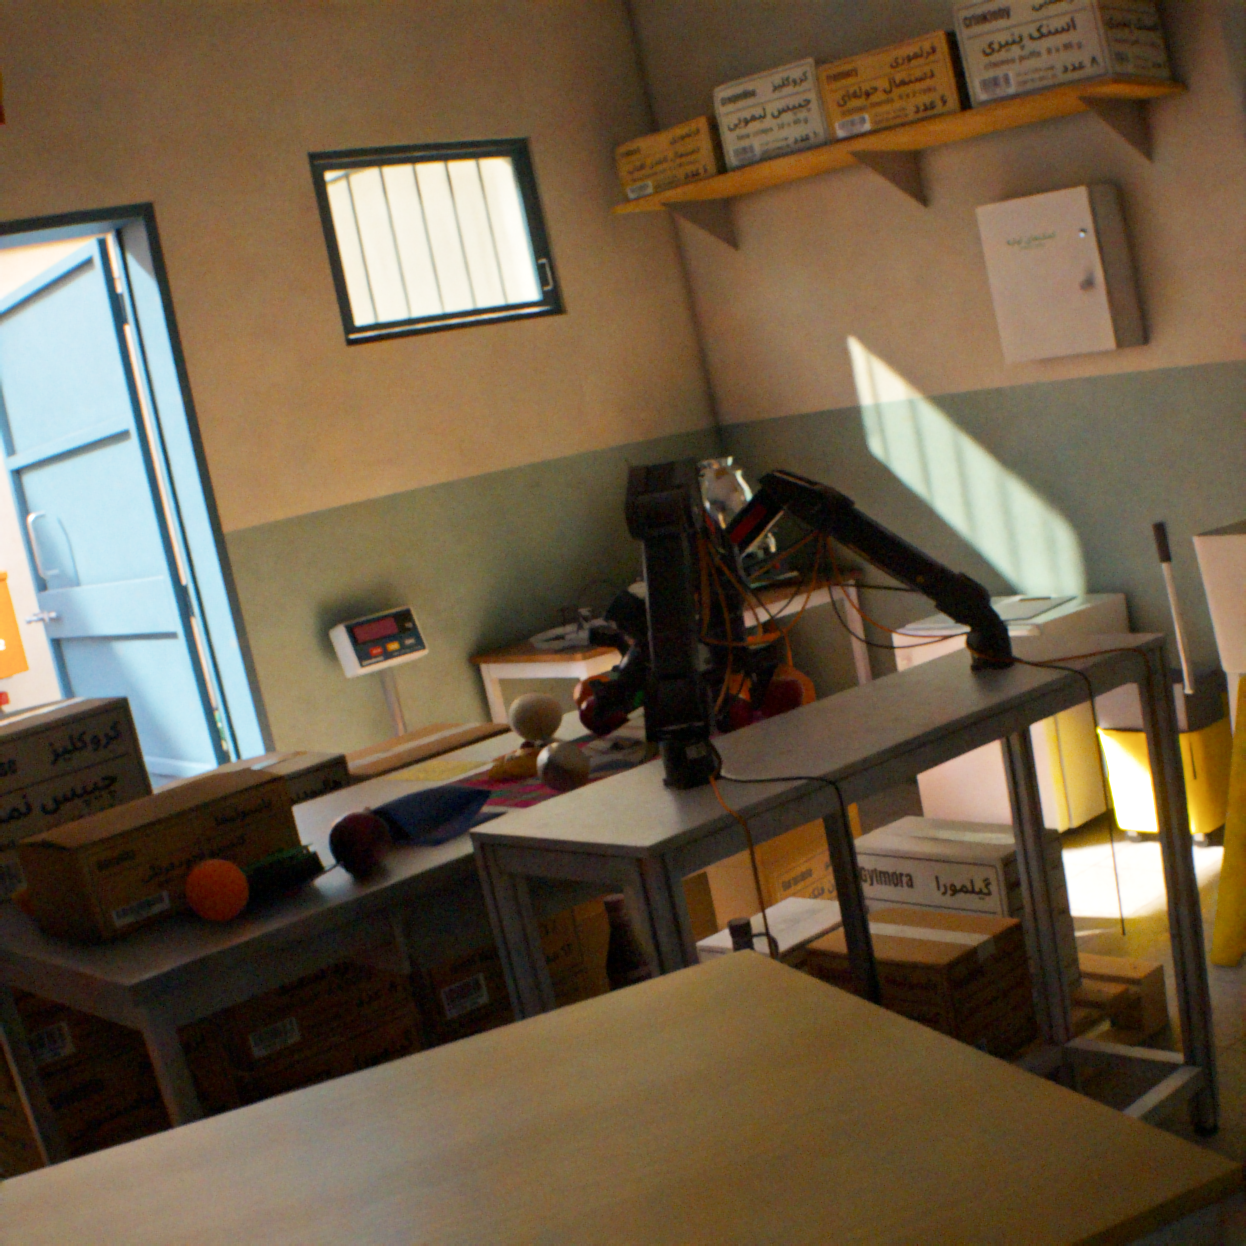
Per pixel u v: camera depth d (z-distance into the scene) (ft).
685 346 18.067
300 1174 3.834
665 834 6.430
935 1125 3.528
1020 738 9.362
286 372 14.887
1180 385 14.459
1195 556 14.967
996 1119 3.500
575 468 17.201
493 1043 4.459
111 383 15.045
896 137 14.274
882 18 15.104
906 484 16.956
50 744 8.101
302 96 14.660
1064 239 14.175
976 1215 3.123
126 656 16.753
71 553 17.125
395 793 8.648
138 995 6.191
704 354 18.210
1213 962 11.750
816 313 16.970
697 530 7.347
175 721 16.255
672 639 7.123
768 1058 4.042
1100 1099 10.069
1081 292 14.259
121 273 14.196
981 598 8.313
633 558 17.805
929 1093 3.687
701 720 7.101
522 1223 3.420
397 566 15.875
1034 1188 3.180
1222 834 14.592
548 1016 4.588
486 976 10.049
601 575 17.535
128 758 8.402
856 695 8.387
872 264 16.275
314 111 14.765
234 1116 4.253
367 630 15.288
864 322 16.599
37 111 12.952
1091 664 8.172
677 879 6.432
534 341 16.721
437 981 9.818
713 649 8.257
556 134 16.664
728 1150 3.592
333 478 15.325
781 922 10.730
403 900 6.970
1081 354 15.042
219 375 14.437
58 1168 4.089
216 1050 8.862
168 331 14.055
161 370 14.291
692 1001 4.508
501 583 16.698
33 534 17.043
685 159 15.994
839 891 8.927
